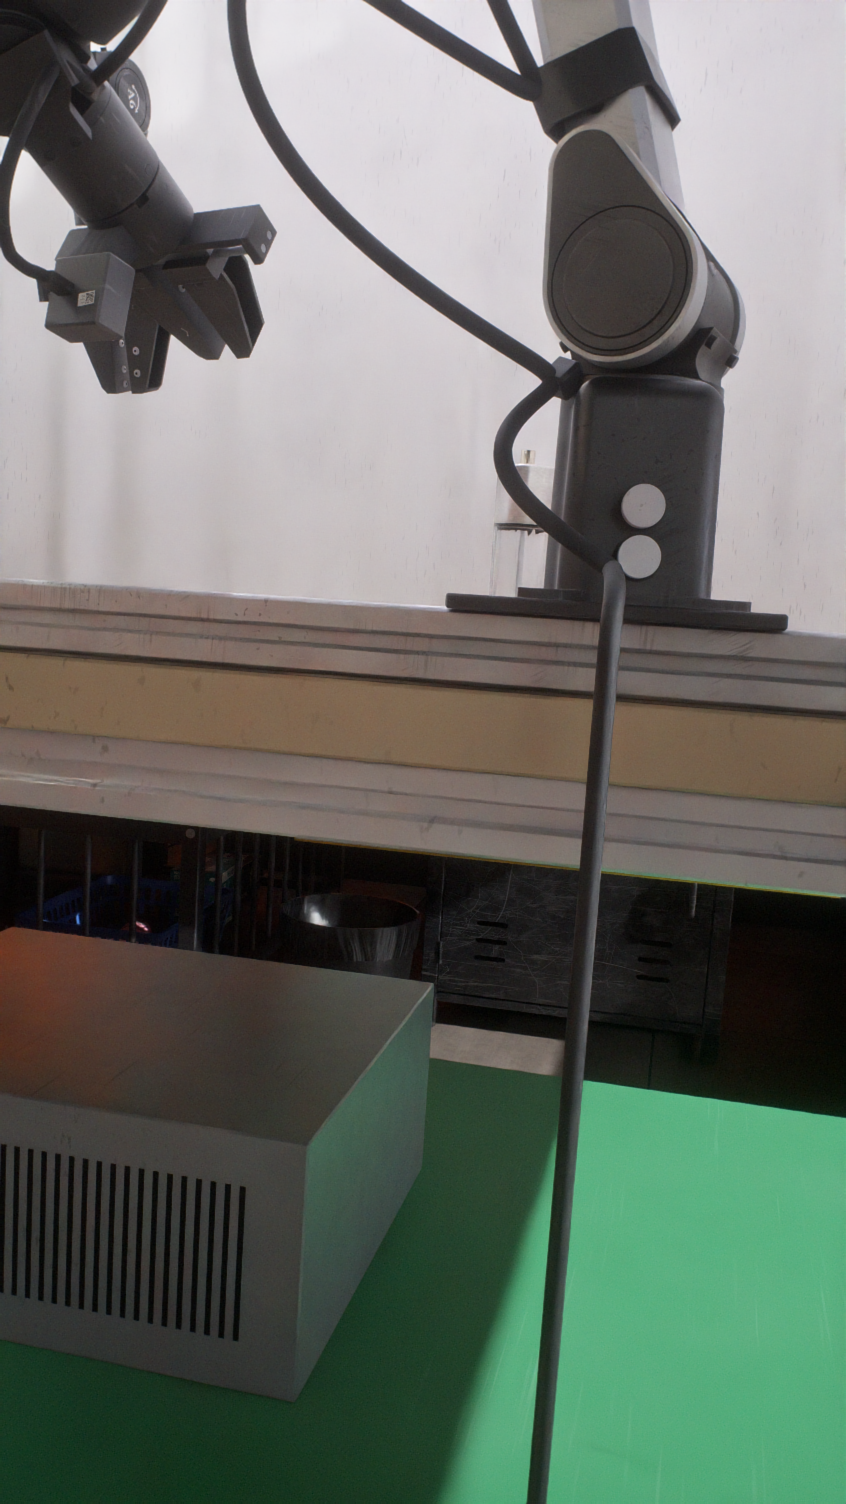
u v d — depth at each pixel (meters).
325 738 0.503
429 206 1.399
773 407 1.338
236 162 1.440
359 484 1.454
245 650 0.520
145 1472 0.738
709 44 1.312
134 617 0.535
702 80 1.318
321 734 0.504
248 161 1.432
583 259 0.483
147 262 0.735
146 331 1.033
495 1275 0.982
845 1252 1.053
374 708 0.497
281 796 0.530
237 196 1.443
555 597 0.486
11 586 0.540
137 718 0.521
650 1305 0.953
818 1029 2.353
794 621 1.362
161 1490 0.724
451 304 0.485
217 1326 0.816
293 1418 0.796
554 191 0.487
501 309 1.384
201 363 1.486
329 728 0.502
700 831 0.492
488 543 1.415
